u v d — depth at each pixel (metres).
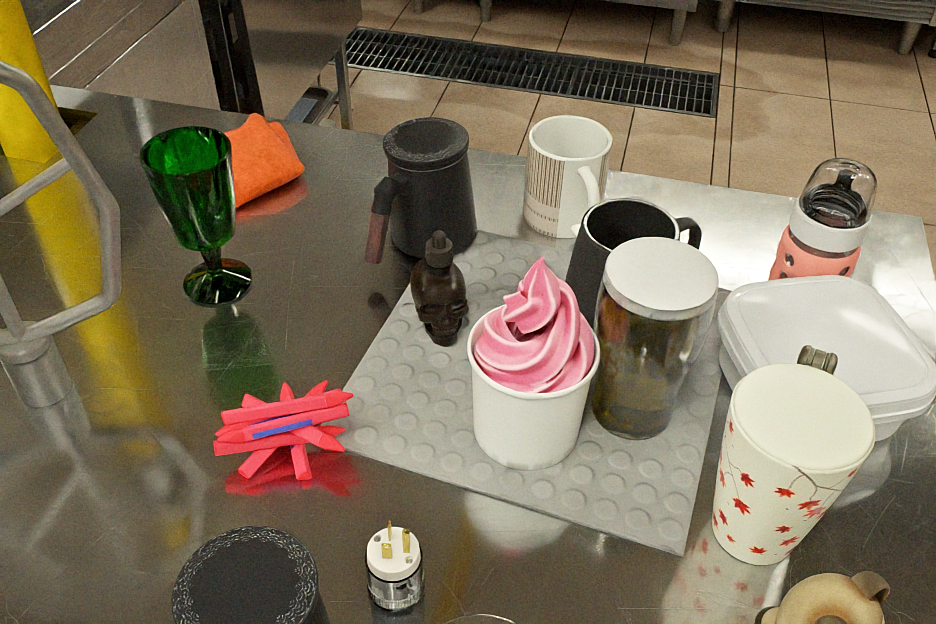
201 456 0.685
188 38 1.414
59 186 0.941
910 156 2.636
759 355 0.675
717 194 0.948
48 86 0.990
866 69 3.027
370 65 2.996
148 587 0.604
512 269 0.849
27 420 0.708
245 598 0.474
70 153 0.592
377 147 1.005
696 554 0.629
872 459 0.693
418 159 0.785
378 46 3.120
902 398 0.650
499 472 0.675
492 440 0.666
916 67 3.043
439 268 0.728
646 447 0.694
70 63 1.144
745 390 0.560
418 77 2.940
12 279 0.832
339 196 0.936
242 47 1.565
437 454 0.686
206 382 0.741
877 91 2.918
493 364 0.618
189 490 0.662
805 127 2.747
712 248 0.881
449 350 0.768
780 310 0.711
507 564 0.621
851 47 3.145
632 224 0.790
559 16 3.292
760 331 0.694
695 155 2.623
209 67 1.497
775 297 0.723
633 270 0.607
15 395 0.727
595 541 0.635
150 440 0.696
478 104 2.819
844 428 0.537
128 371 0.749
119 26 1.232
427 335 0.782
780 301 0.719
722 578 0.615
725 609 0.598
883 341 0.689
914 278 0.852
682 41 3.159
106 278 0.670
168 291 0.823
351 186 0.949
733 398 0.560
